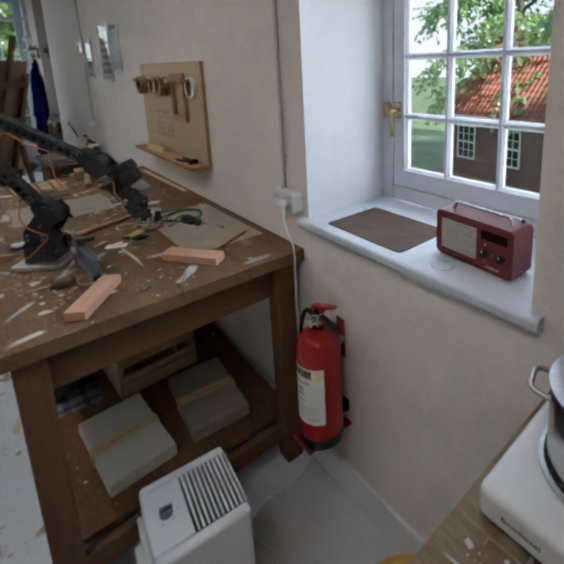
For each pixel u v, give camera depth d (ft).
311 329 4.343
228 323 7.068
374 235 4.220
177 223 5.725
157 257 4.711
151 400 5.637
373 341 4.234
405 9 4.860
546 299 2.795
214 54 5.899
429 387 3.742
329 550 4.369
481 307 3.065
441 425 3.703
